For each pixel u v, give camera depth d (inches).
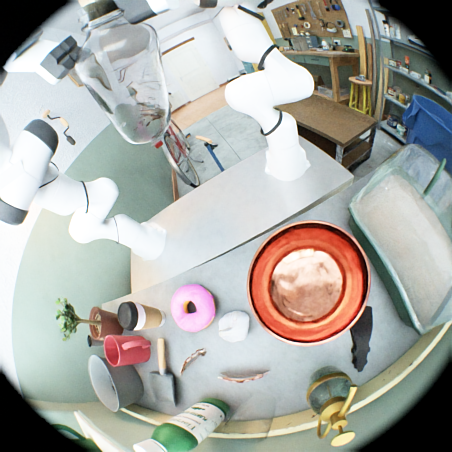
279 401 5.50
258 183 24.00
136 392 7.72
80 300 15.42
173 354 10.38
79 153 25.56
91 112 32.31
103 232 17.46
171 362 9.98
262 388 6.62
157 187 59.30
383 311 5.72
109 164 36.02
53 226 15.75
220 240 21.91
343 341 6.27
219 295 11.82
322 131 34.71
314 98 44.86
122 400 5.77
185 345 10.53
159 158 75.15
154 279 23.50
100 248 24.17
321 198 18.53
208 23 93.41
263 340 8.74
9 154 2.74
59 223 17.11
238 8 5.17
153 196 53.26
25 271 8.52
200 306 10.51
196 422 3.87
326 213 11.19
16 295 5.70
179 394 7.90
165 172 74.53
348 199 10.72
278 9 32.43
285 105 49.03
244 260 12.46
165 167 77.63
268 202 21.56
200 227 24.64
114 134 42.86
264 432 3.20
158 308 13.42
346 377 3.73
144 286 23.69
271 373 7.13
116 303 16.17
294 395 5.42
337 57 31.92
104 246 25.33
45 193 8.25
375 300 6.45
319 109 40.12
